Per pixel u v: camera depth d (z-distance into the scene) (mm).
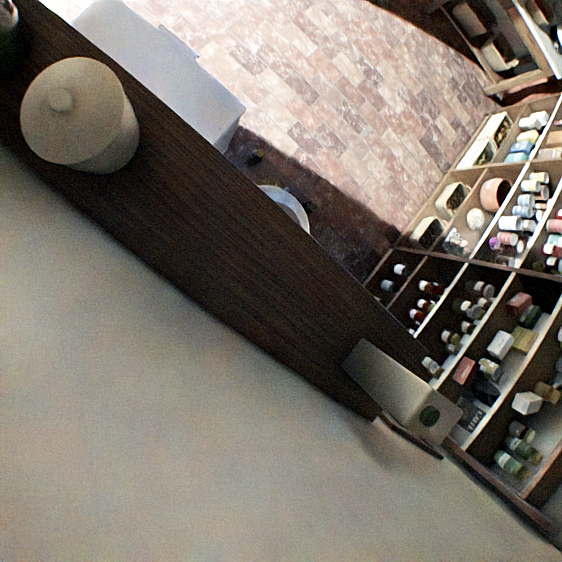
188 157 458
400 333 641
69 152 289
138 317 288
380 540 210
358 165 2367
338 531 190
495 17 2061
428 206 2524
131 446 139
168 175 455
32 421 103
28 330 147
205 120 1227
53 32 349
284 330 560
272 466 221
